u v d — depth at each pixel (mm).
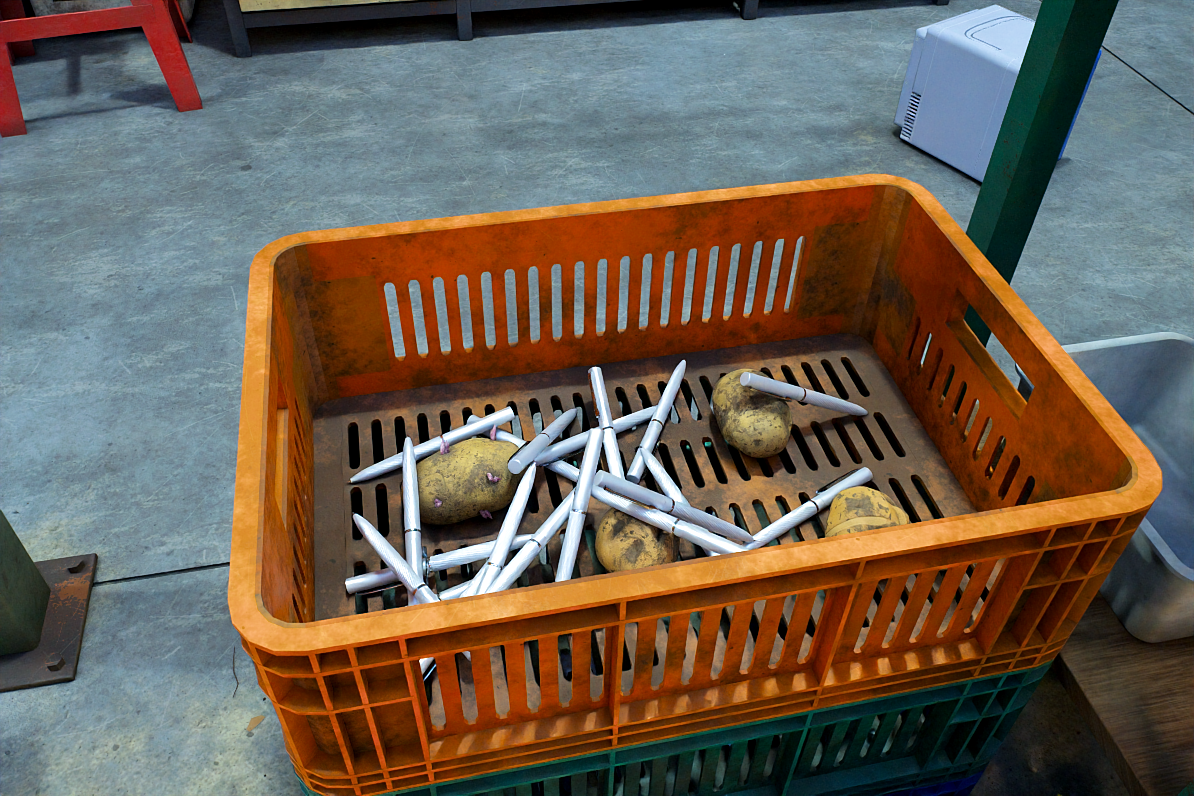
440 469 700
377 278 746
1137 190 1709
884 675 614
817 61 2060
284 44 2081
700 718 603
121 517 1152
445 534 717
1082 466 611
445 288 765
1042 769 945
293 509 635
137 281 1479
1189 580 730
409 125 1837
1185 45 2144
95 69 1984
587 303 805
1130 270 1537
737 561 512
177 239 1560
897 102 1932
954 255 724
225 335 1392
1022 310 669
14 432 1249
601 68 2021
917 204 766
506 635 502
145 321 1412
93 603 1065
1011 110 773
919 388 802
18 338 1381
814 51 2095
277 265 703
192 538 1131
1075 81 732
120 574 1093
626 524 674
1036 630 638
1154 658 806
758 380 742
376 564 696
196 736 957
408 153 1763
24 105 1871
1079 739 968
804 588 526
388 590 872
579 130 1833
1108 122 1886
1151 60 2087
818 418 809
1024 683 666
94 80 1949
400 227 730
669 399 800
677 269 800
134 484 1189
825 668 592
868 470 753
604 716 590
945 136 1728
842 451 783
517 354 827
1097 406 601
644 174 1723
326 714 512
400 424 854
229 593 493
